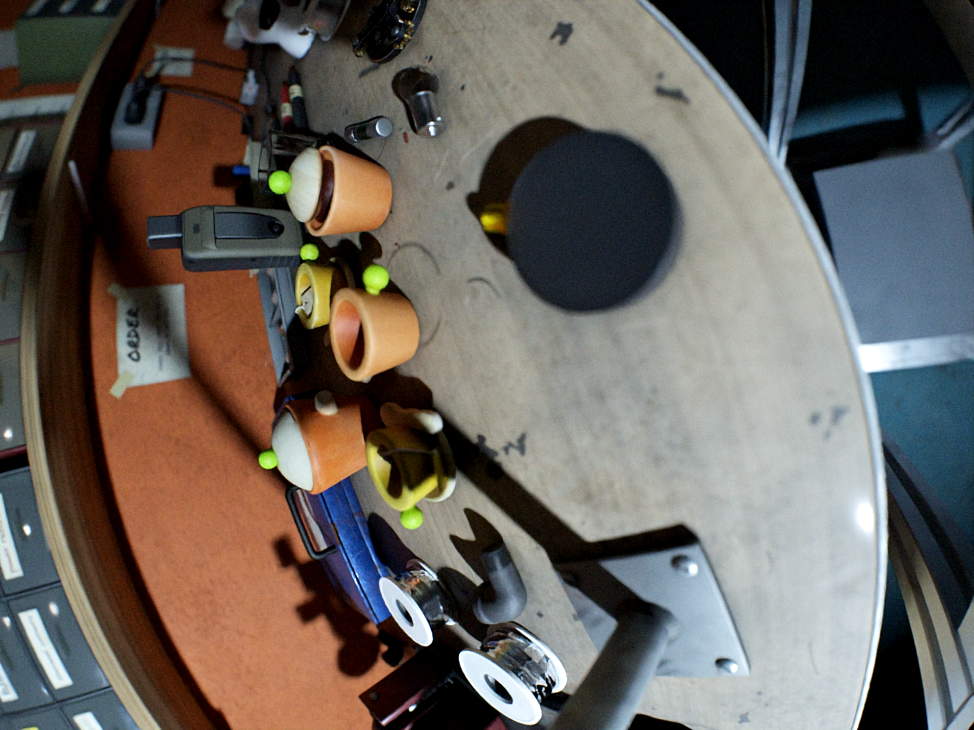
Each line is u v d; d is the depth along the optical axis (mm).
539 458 157
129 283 352
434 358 198
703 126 83
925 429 408
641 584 121
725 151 81
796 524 82
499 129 137
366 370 178
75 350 258
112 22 216
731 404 96
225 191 497
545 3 104
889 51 263
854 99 387
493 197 147
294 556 418
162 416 352
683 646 108
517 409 161
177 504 332
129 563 259
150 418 339
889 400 480
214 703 248
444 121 159
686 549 106
